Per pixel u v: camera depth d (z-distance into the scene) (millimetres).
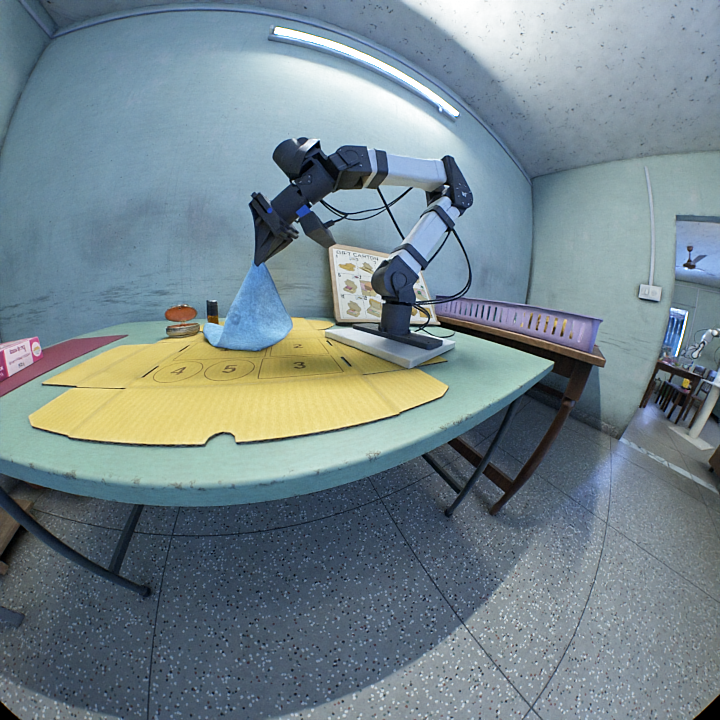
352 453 100
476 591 232
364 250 673
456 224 880
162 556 209
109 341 202
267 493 76
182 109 226
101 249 280
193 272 486
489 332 581
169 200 363
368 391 172
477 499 593
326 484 91
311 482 85
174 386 130
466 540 421
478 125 724
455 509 565
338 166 216
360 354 282
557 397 1177
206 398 125
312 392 162
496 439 419
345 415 133
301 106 405
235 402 129
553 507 426
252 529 437
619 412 658
